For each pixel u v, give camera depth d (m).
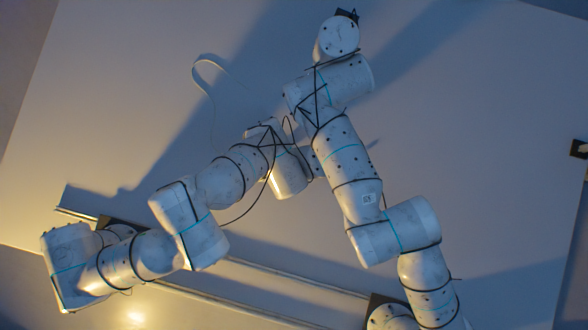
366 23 1.727
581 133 1.709
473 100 1.709
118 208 1.630
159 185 1.643
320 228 1.644
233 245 1.629
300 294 1.619
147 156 1.652
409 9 1.738
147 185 1.642
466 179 1.678
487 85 1.717
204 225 0.998
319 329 1.592
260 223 1.640
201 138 1.665
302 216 1.647
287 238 1.637
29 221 1.617
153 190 1.641
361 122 1.688
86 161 1.644
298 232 1.641
